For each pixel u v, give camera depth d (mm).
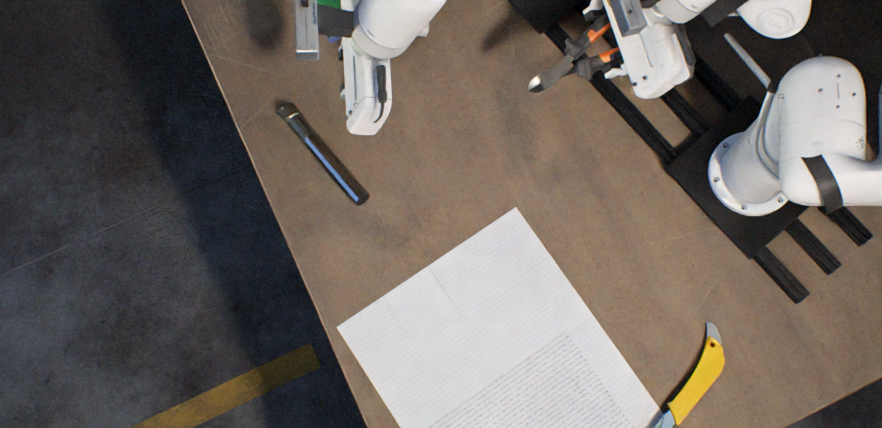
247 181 2233
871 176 1040
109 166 2246
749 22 1106
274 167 1422
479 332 1355
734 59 1460
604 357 1345
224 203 2220
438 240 1391
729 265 1377
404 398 1333
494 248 1387
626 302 1365
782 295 1365
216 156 2250
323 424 2088
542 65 1460
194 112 2279
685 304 1363
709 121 1434
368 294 1371
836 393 1329
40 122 2276
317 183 1415
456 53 1467
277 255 2187
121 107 2284
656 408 1326
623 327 1356
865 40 2311
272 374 2116
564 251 1385
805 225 1392
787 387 1332
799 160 1079
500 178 1414
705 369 1326
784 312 1359
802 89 1098
